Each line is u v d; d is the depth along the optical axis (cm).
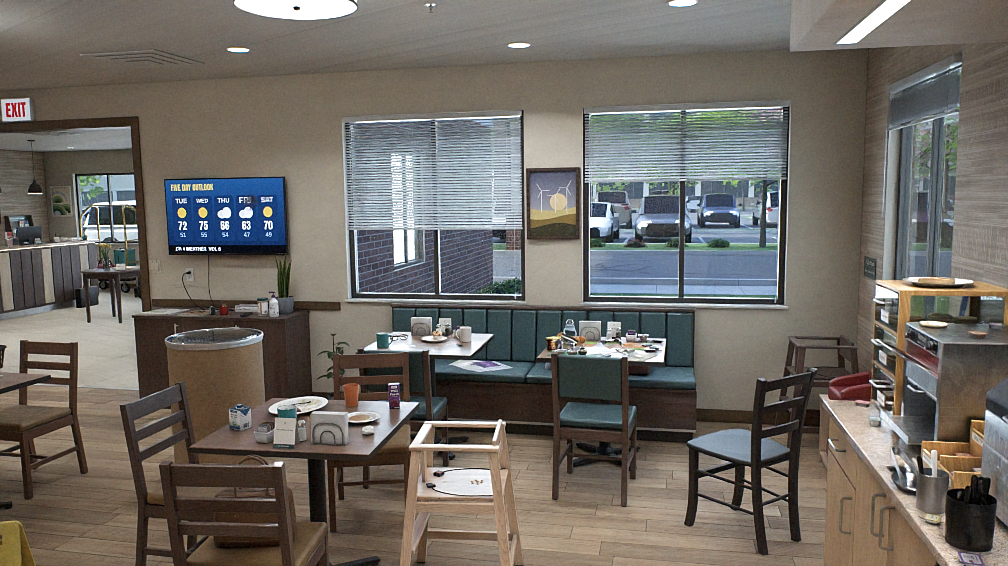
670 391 530.1
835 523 295.9
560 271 598.2
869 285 523.7
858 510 261.7
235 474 257.9
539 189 593.1
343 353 645.7
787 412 557.6
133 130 661.4
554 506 431.6
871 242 519.9
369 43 503.4
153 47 504.3
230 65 577.7
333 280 639.8
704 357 582.5
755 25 464.4
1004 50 317.2
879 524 222.5
